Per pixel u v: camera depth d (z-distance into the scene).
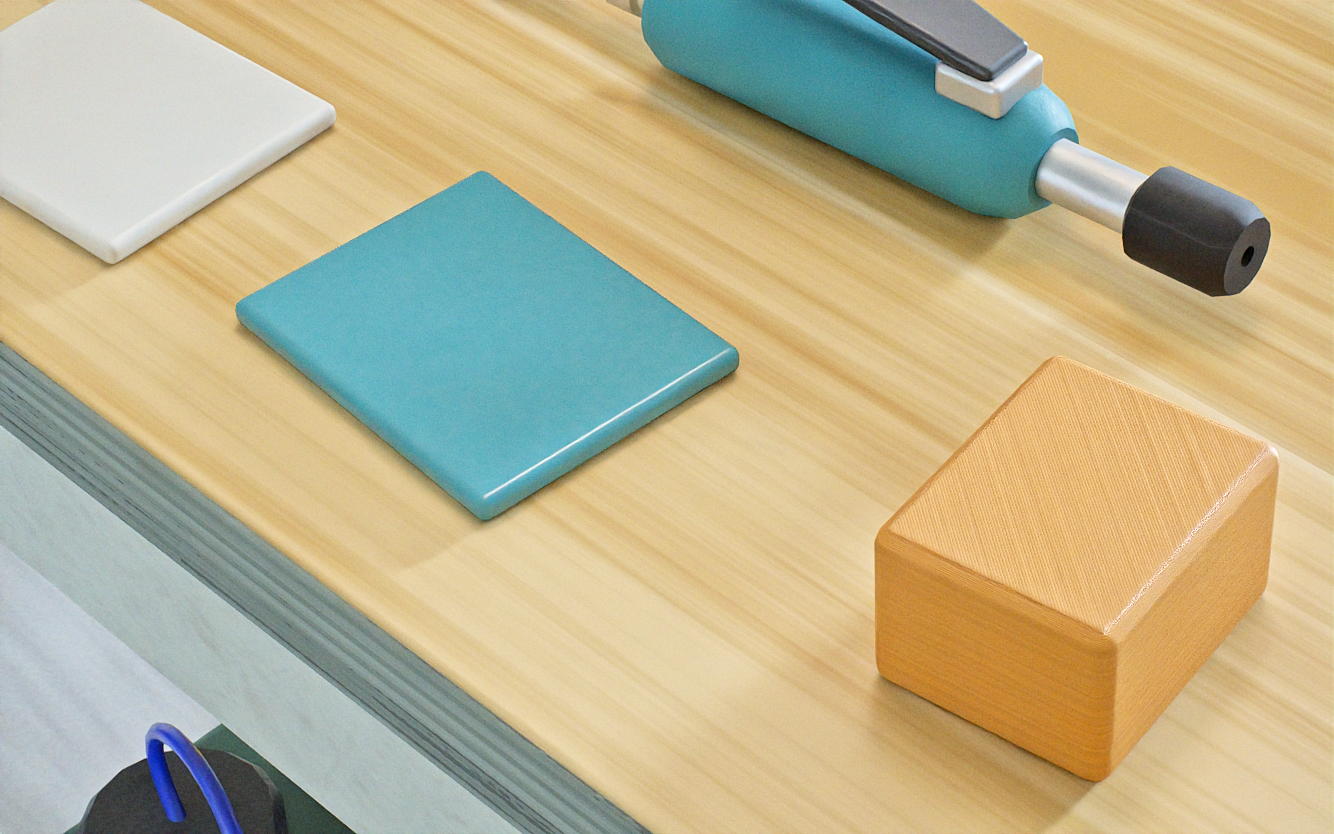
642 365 0.515
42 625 1.616
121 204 0.556
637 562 0.486
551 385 0.512
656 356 0.516
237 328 0.536
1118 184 0.525
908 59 0.543
